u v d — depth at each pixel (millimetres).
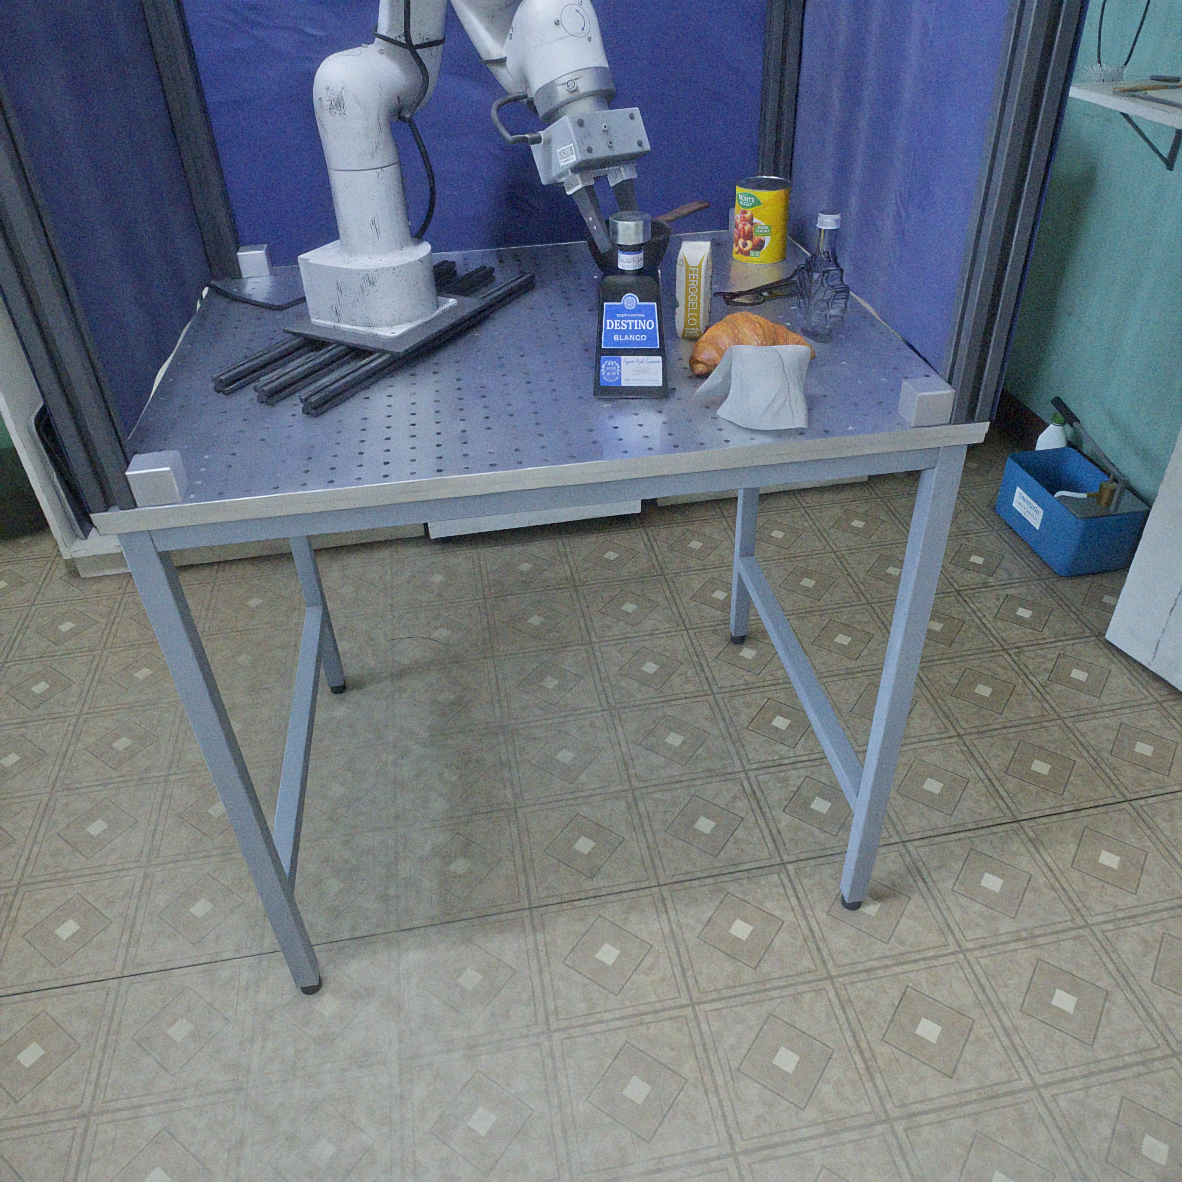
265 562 2217
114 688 1875
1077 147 2160
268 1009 1320
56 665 1937
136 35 1143
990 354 891
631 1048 1260
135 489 841
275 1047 1275
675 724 1747
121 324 979
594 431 942
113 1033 1296
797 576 2105
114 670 1919
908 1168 1128
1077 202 2187
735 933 1394
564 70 867
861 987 1319
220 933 1420
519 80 917
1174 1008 1275
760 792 1610
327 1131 1185
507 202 1400
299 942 1263
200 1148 1171
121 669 1921
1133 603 1802
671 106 1358
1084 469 2192
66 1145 1177
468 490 891
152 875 1509
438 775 1664
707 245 1084
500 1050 1263
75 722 1800
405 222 1080
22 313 737
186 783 1666
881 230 1138
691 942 1385
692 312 1104
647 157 1391
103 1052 1274
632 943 1387
